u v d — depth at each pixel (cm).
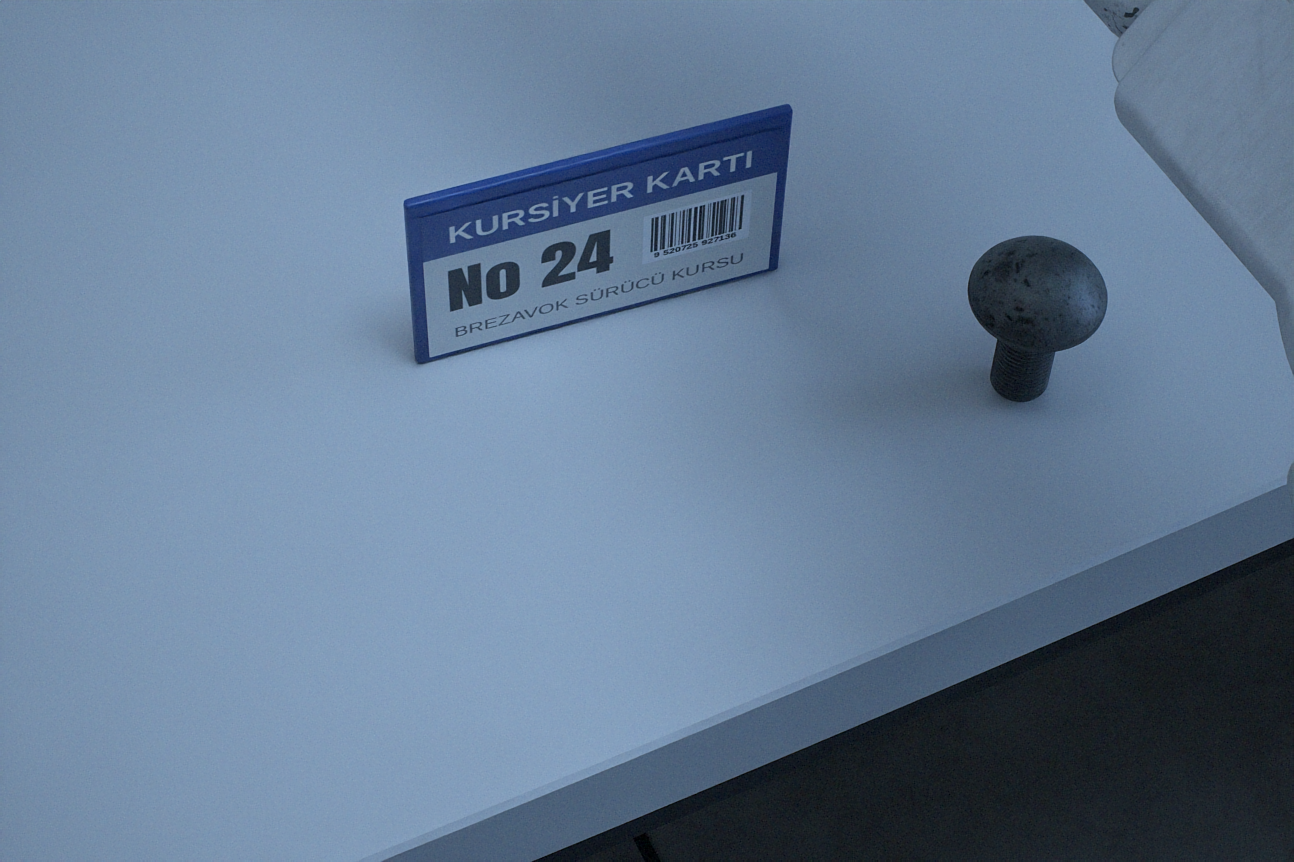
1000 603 64.8
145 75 72.8
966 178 71.5
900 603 64.6
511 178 63.5
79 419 66.9
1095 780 141.4
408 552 65.1
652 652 63.8
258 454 66.5
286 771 61.9
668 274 68.2
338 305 68.9
